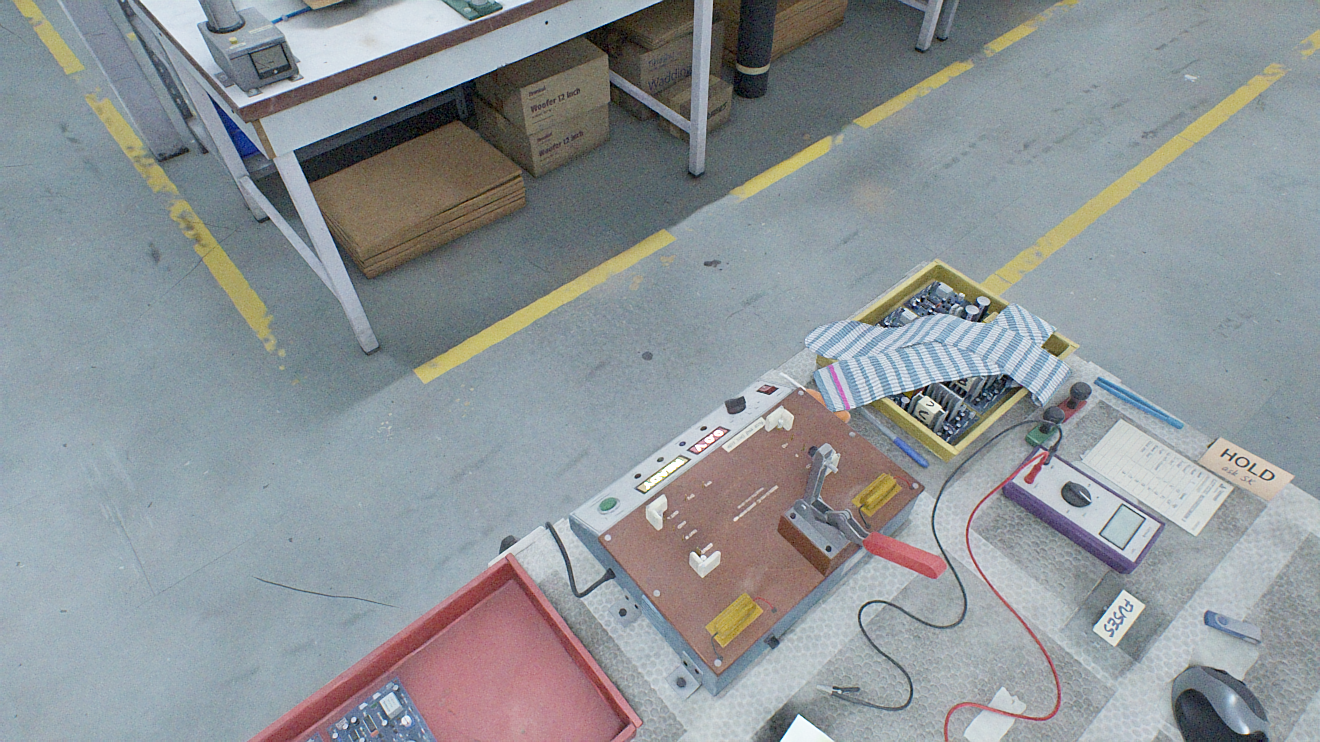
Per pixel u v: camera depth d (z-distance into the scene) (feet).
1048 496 3.231
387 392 6.909
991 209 8.422
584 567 3.169
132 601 5.715
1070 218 8.307
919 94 9.866
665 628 2.834
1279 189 8.551
